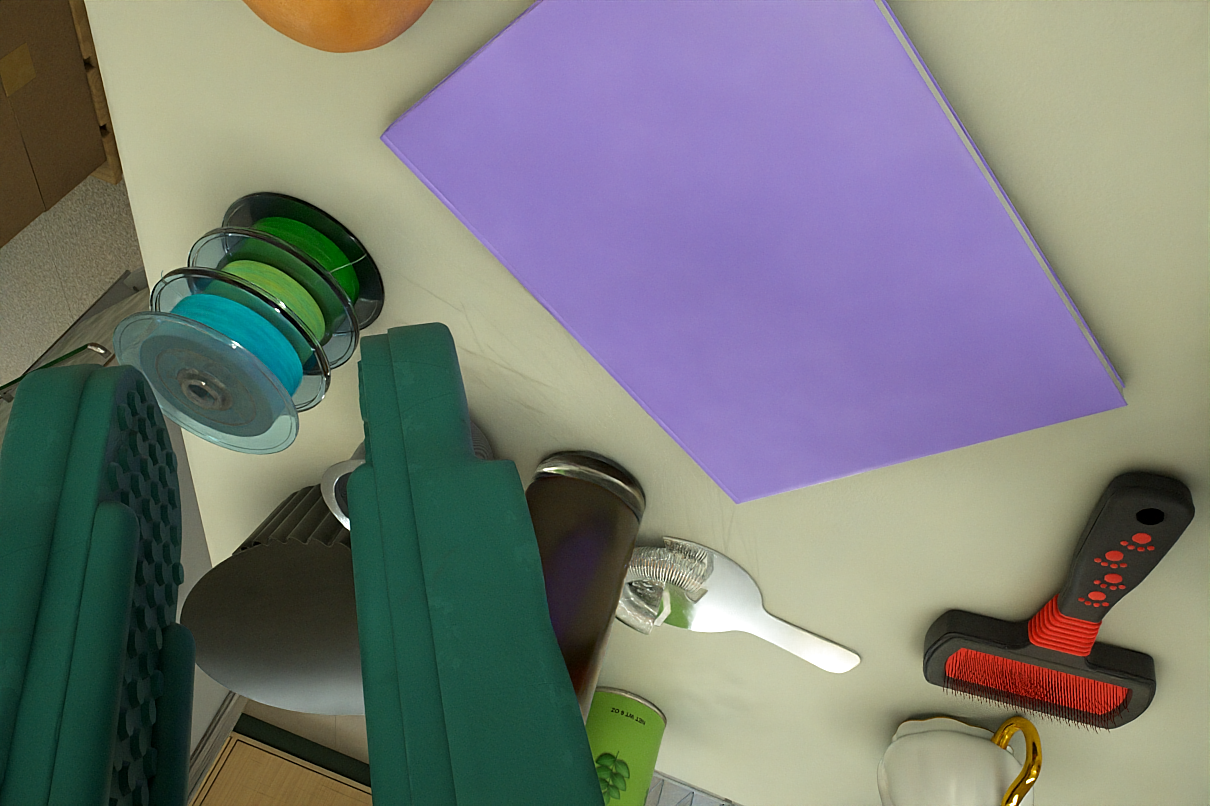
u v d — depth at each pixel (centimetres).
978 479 38.1
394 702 7.3
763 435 38.6
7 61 107.5
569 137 30.8
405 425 9.4
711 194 30.7
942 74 26.5
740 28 26.3
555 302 36.7
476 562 8.1
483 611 7.8
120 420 9.5
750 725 61.8
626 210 32.2
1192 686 43.8
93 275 178.7
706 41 26.9
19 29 107.4
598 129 30.2
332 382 47.5
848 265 31.1
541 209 33.4
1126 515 35.1
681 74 27.9
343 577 55.6
